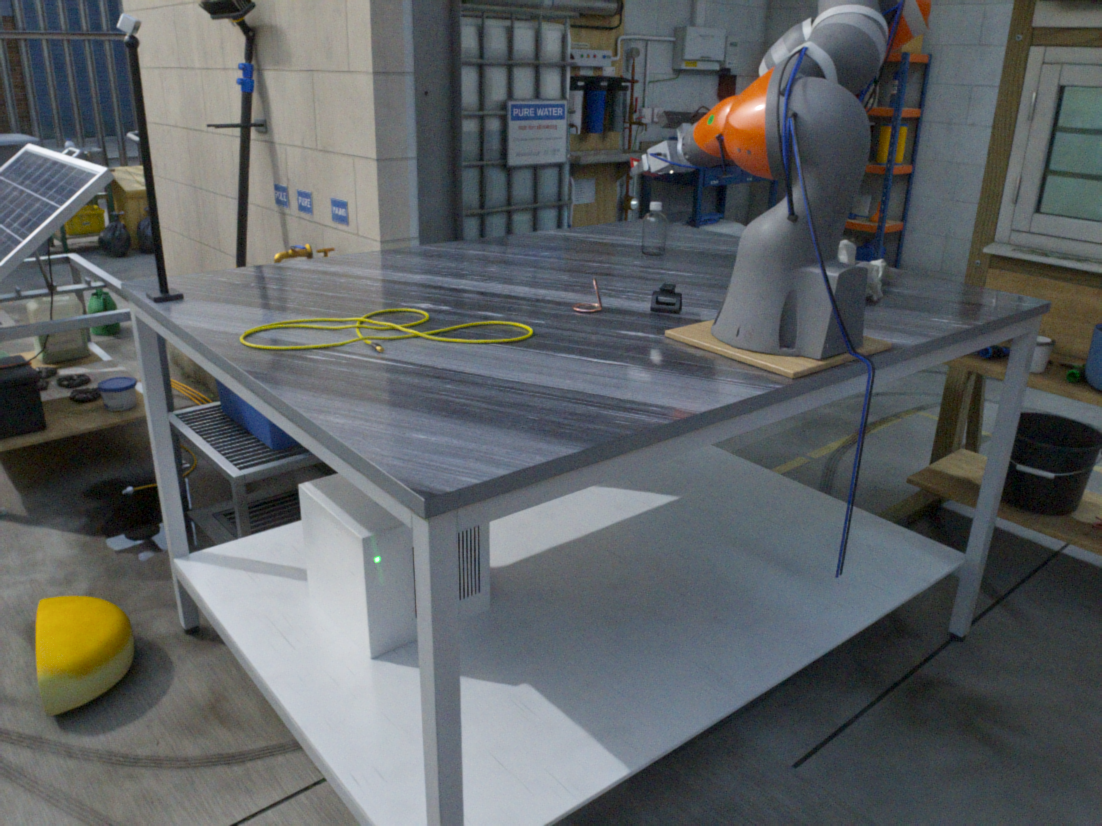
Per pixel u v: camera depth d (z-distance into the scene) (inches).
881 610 79.40
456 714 45.51
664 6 214.11
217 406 115.78
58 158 122.22
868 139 55.67
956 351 69.20
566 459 44.39
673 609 79.00
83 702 76.96
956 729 77.99
